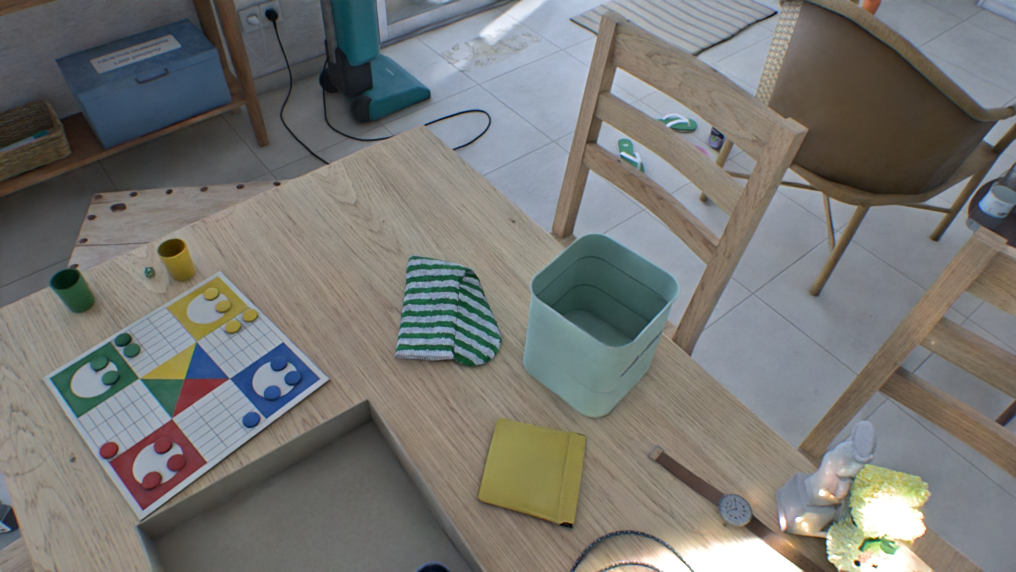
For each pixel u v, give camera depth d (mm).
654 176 2324
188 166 2299
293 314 959
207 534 751
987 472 1633
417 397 876
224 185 1965
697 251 1180
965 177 1835
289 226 1073
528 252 1049
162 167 2293
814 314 1945
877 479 682
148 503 770
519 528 768
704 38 2921
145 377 879
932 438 1691
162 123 2102
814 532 761
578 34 2931
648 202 1249
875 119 1601
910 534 672
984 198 1427
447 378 896
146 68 1976
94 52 2028
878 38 1474
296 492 786
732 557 752
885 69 1508
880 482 683
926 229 2190
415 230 1074
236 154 2346
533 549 753
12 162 1910
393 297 984
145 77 1978
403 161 1183
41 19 1964
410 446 831
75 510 767
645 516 781
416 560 739
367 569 732
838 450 679
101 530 754
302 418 852
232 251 1035
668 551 755
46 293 973
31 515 762
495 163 2347
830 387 1784
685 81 1080
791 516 753
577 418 862
